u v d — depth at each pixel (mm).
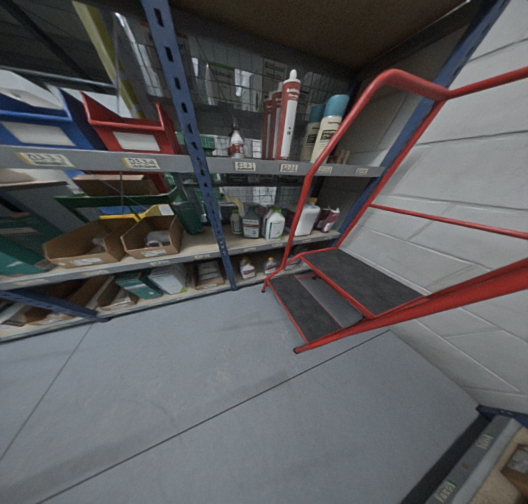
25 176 779
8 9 2543
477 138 406
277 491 392
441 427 499
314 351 703
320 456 442
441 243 527
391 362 669
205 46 639
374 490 396
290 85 332
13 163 275
